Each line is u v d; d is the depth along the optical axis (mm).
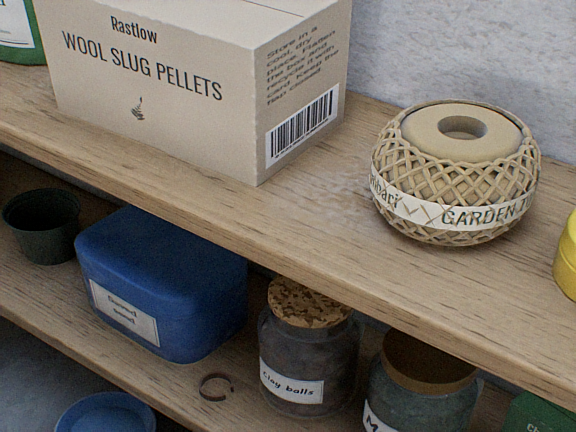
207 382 724
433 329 426
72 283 822
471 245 471
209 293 691
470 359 423
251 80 454
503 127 449
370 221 487
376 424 626
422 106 471
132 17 477
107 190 536
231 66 456
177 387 719
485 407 705
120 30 490
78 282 823
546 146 545
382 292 440
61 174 964
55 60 546
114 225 746
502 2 500
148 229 742
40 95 599
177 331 702
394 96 595
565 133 530
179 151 533
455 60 545
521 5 494
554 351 408
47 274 832
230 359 745
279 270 476
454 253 465
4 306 796
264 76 460
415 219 447
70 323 778
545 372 398
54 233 805
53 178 962
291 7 480
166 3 483
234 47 446
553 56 502
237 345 758
